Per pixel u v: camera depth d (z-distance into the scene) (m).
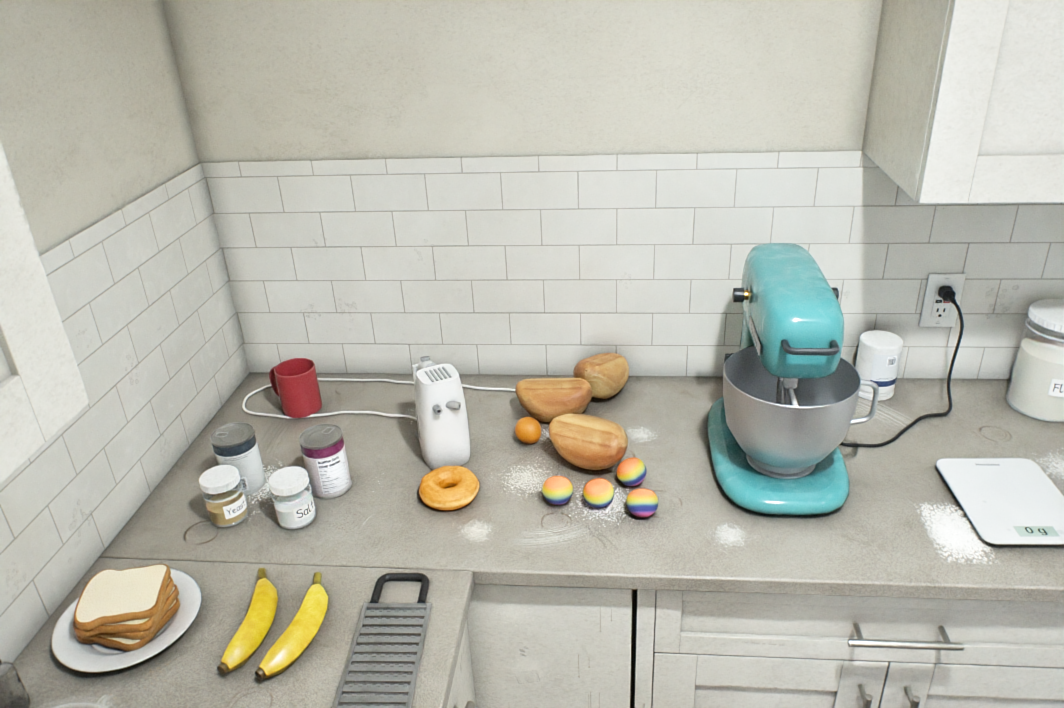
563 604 1.308
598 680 1.383
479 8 1.456
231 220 1.686
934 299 1.621
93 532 1.304
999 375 1.692
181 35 1.525
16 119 1.138
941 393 1.656
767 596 1.262
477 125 1.554
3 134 1.114
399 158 1.596
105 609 1.127
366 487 1.456
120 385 1.374
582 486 1.432
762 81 1.470
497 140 1.564
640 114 1.517
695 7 1.423
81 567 1.275
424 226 1.654
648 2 1.426
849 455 1.481
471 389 1.749
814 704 1.374
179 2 1.498
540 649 1.360
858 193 1.543
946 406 1.612
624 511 1.368
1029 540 1.237
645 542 1.297
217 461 1.425
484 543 1.311
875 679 1.324
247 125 1.595
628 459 1.421
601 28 1.453
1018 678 1.295
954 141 1.174
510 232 1.643
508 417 1.644
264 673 1.068
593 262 1.657
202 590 1.242
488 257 1.673
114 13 1.357
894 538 1.281
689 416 1.619
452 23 1.472
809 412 1.243
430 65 1.510
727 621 1.304
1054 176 1.183
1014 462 1.411
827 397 1.413
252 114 1.584
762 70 1.462
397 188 1.621
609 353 1.724
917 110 1.225
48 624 1.191
